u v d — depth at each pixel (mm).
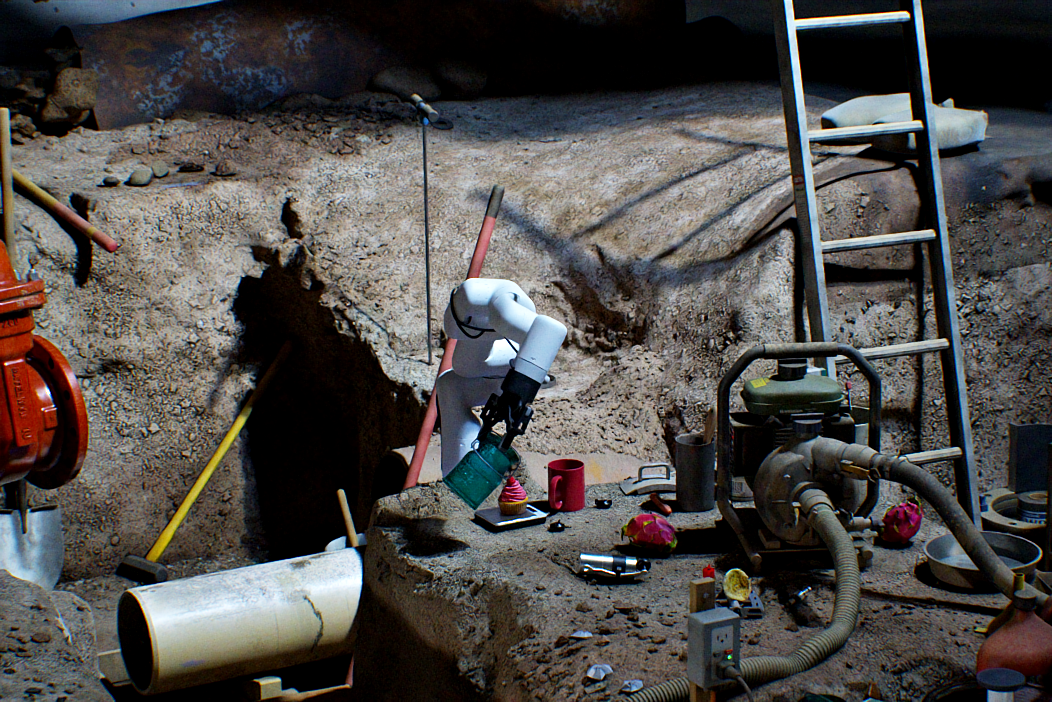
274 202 8278
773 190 7515
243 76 8927
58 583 8045
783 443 5379
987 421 7616
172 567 8177
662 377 7309
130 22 8976
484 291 5706
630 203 7941
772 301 7092
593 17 9435
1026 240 7542
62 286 7970
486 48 9277
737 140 8089
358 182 8446
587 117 8835
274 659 6866
